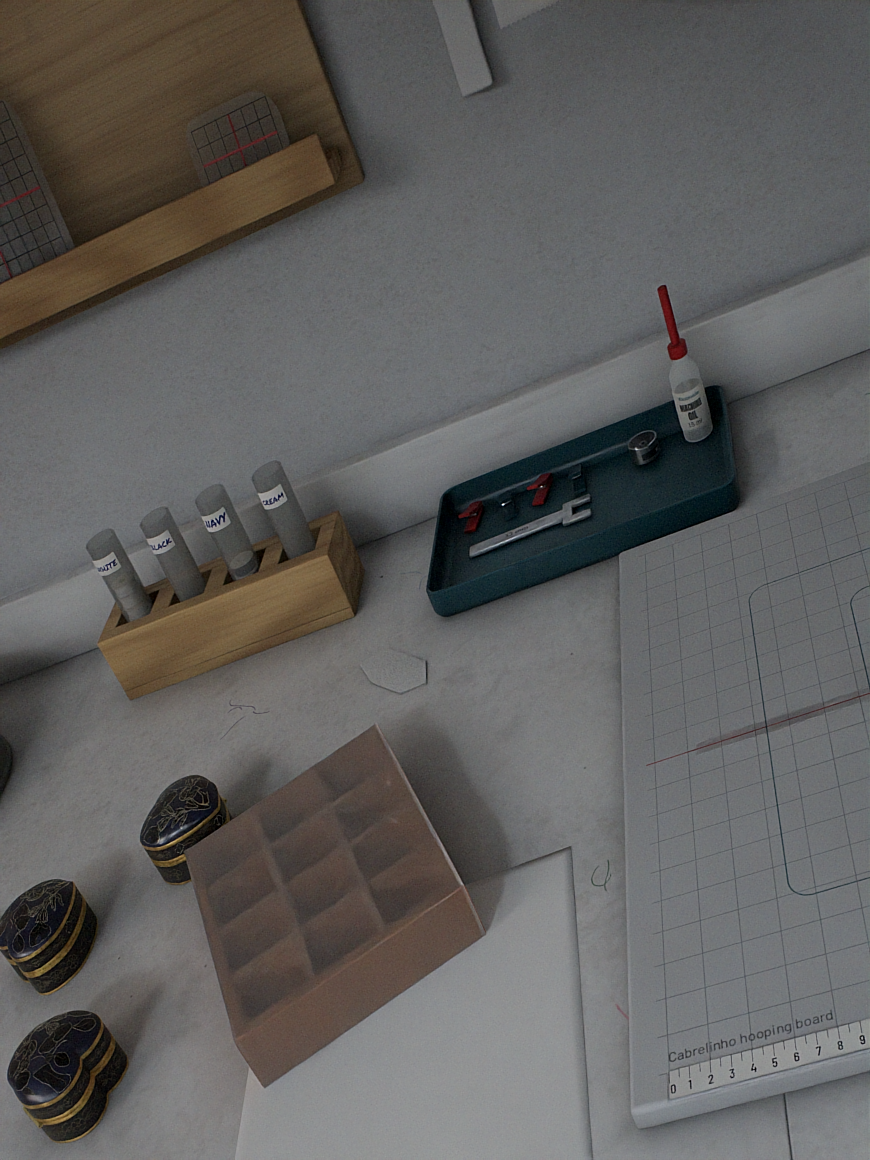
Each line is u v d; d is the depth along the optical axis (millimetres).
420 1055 700
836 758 704
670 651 823
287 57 924
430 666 950
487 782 834
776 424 991
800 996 610
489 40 928
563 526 1004
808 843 671
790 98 946
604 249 1008
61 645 1178
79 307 1027
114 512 1142
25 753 1098
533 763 830
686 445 1015
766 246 1004
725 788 722
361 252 1013
